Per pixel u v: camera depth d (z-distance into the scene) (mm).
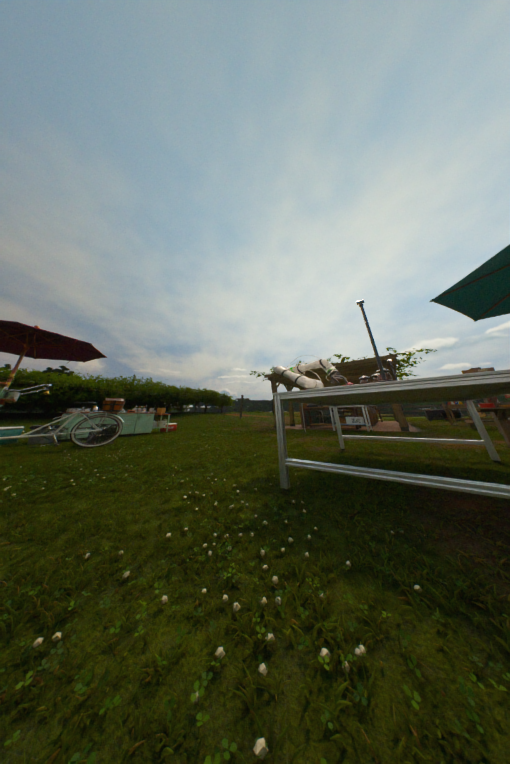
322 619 387
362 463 1608
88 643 354
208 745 237
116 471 1466
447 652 330
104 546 622
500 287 1982
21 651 343
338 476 1215
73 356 3481
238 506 867
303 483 1157
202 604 423
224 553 570
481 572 493
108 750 239
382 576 487
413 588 441
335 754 233
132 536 663
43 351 3267
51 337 2960
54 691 292
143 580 466
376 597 430
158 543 609
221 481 1228
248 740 244
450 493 978
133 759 232
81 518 802
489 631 360
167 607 418
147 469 1550
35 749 241
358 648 326
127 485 1188
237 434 4442
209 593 449
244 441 3033
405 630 365
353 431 4638
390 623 378
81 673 303
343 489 1058
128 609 414
